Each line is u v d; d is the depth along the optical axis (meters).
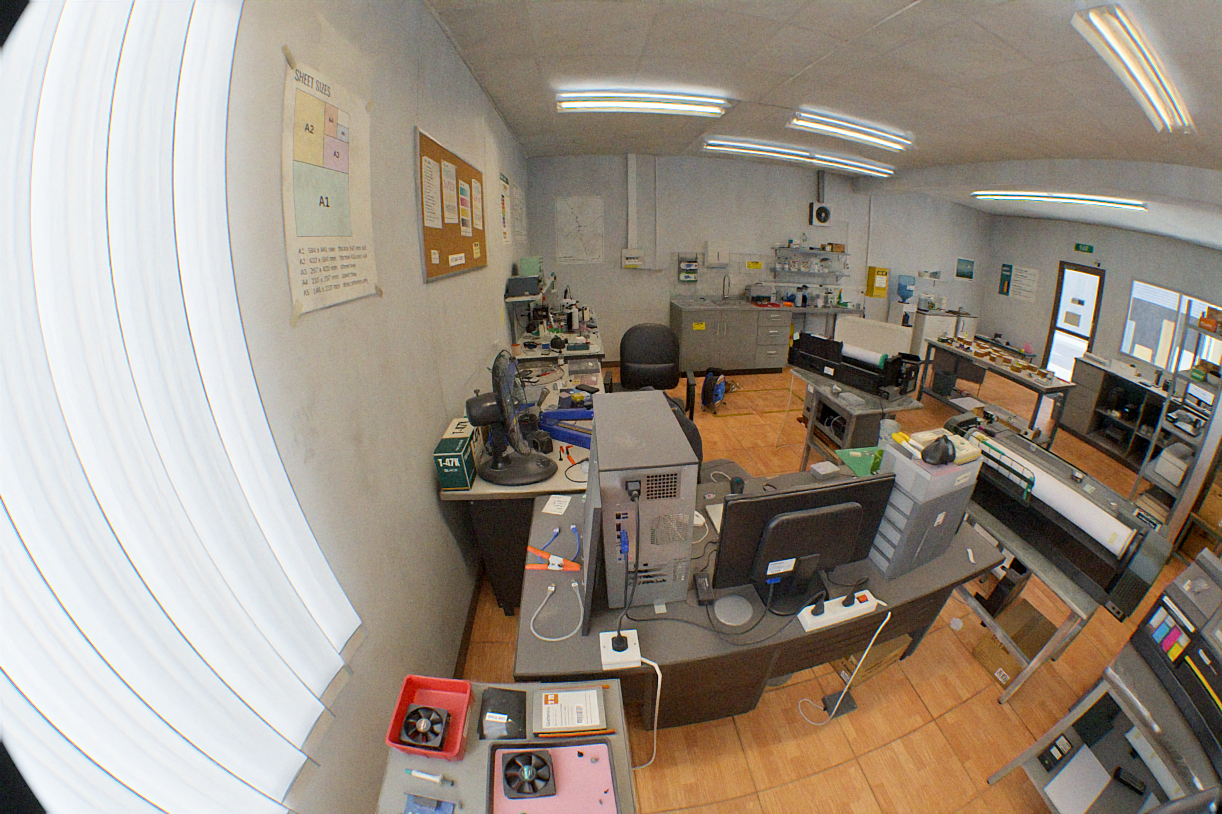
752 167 4.566
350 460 0.878
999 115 1.564
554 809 0.459
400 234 1.189
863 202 4.859
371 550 0.916
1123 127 0.846
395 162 1.086
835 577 0.981
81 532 0.139
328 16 0.532
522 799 0.471
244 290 0.508
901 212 4.958
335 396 0.830
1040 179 2.009
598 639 0.845
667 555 0.879
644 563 0.884
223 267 0.391
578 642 0.836
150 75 0.154
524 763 0.530
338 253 0.817
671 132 3.415
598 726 0.615
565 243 4.677
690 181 4.567
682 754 1.077
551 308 4.511
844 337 4.057
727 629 0.860
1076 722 0.548
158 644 0.202
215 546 0.359
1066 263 3.767
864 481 0.846
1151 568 0.484
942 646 1.304
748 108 2.596
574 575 1.045
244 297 0.510
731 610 0.907
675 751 1.090
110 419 0.204
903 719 1.039
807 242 5.007
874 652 1.229
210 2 0.185
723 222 4.801
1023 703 0.876
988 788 0.626
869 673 1.221
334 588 0.622
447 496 1.400
